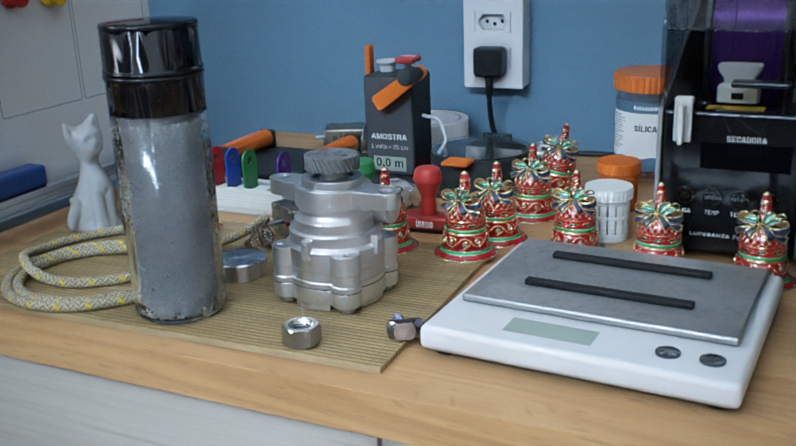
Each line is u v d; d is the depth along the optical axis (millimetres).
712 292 654
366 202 686
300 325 660
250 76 1339
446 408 572
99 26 637
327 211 689
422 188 873
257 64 1328
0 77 898
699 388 551
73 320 719
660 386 563
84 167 896
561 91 1149
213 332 680
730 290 657
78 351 701
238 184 992
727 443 522
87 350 696
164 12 1370
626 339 602
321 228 692
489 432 563
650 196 971
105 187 900
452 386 597
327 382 609
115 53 632
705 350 583
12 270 796
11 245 900
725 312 622
